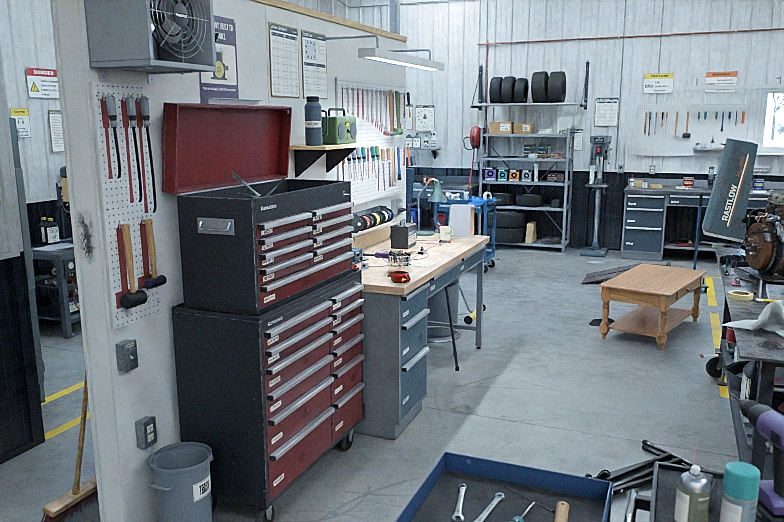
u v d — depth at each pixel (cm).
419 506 178.3
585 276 799.9
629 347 552.5
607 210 955.1
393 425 392.5
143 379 291.8
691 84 886.8
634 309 624.0
